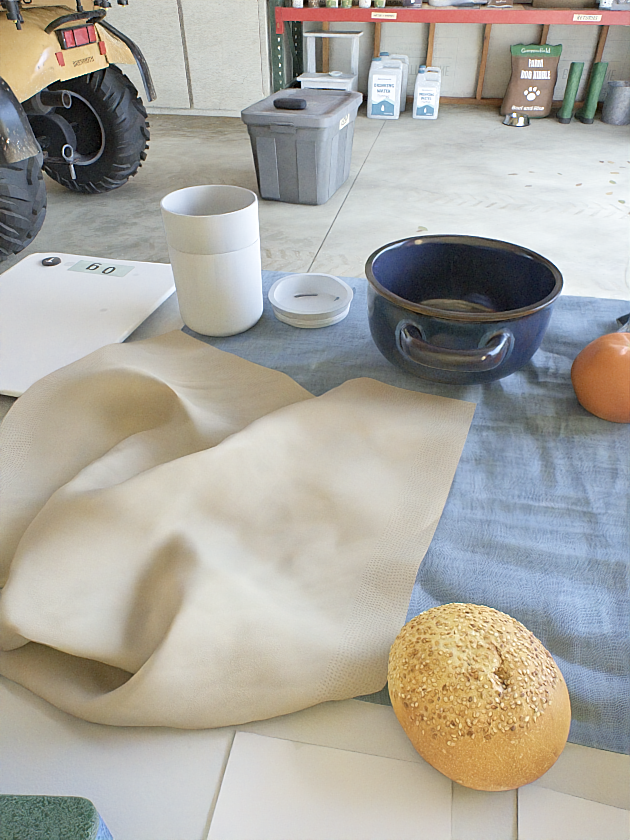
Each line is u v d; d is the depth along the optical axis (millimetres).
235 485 338
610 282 2253
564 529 341
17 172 2150
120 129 2792
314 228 2701
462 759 225
